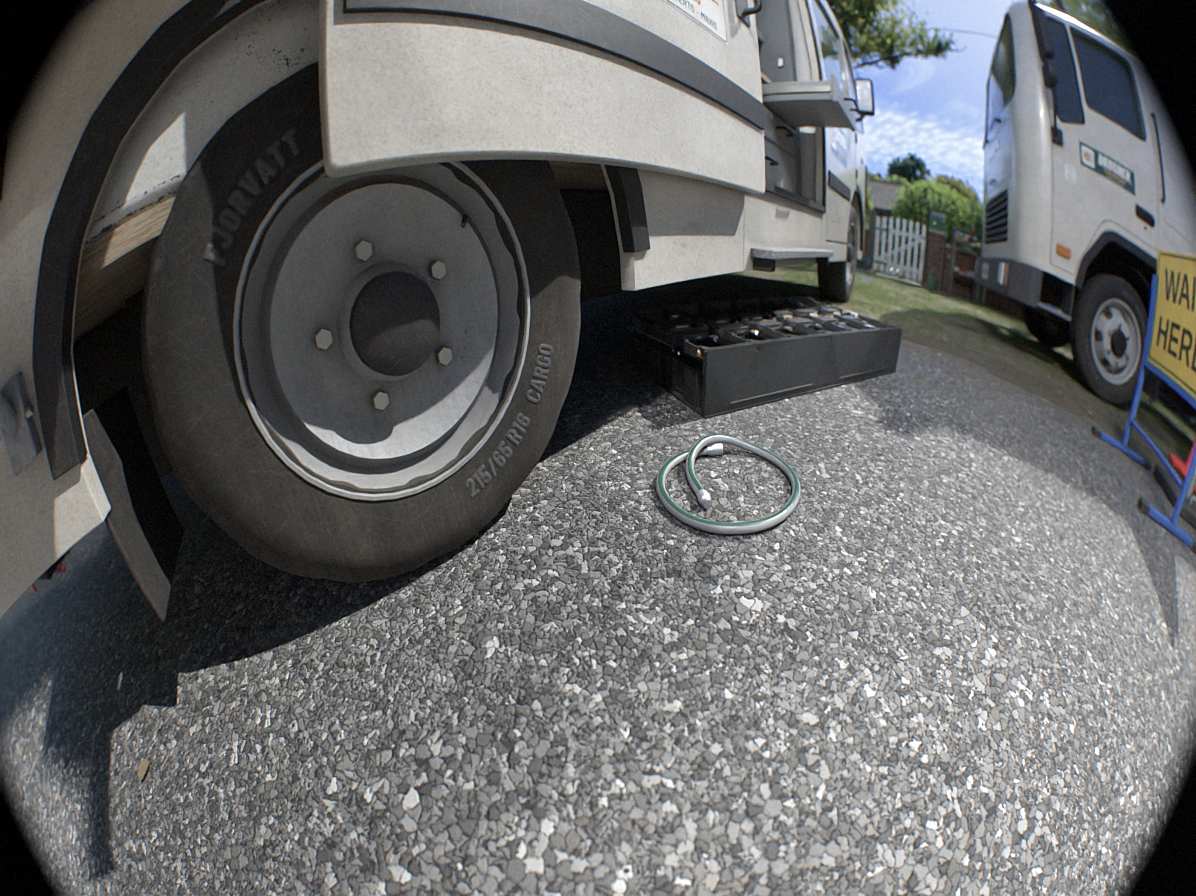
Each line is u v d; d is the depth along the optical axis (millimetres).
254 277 307
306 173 291
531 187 494
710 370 885
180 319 232
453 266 513
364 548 469
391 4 213
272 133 238
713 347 877
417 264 470
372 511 476
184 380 252
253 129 222
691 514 624
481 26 291
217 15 109
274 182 268
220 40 142
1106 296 771
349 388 454
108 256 146
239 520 335
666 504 655
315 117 266
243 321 305
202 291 245
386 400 486
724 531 589
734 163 721
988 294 3780
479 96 330
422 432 541
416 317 445
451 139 331
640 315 1290
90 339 258
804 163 1422
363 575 482
